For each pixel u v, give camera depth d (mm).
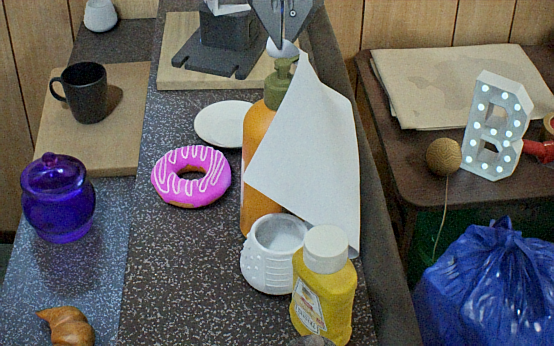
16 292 1015
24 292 1015
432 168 1342
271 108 714
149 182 906
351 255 766
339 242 601
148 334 698
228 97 1063
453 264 934
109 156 1254
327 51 1146
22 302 998
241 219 805
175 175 860
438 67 1676
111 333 945
